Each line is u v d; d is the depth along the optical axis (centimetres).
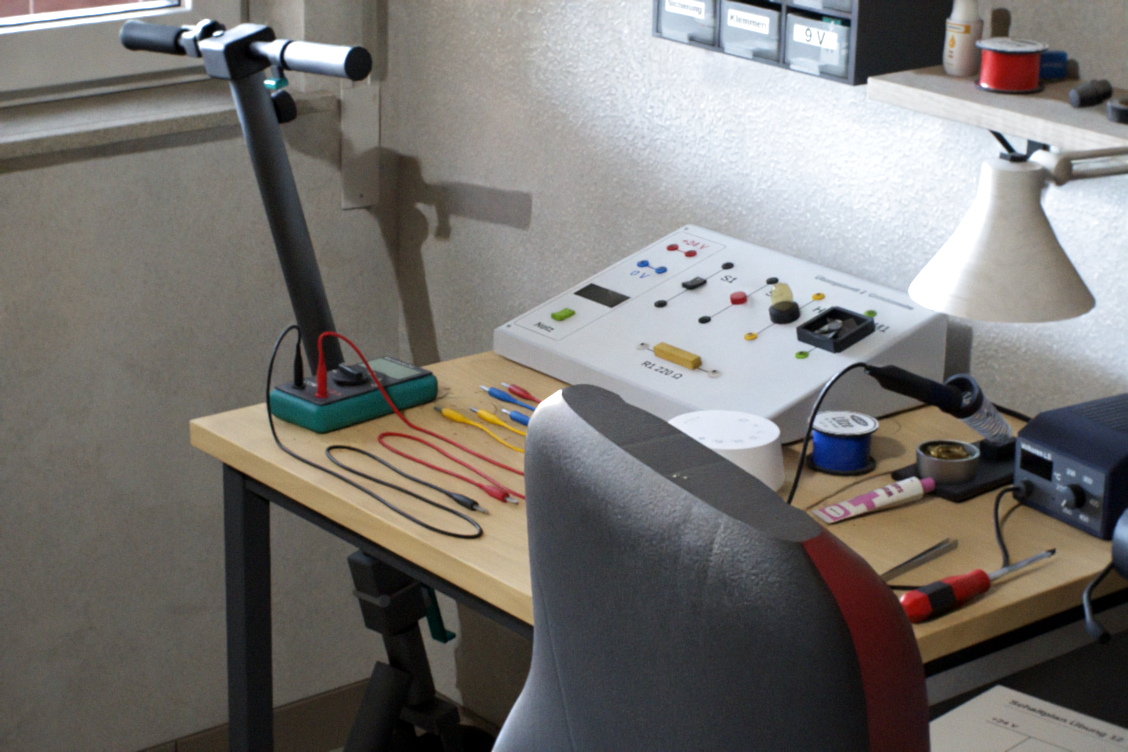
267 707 264.0
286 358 339.3
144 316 323.2
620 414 112.2
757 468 234.2
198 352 330.0
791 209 285.4
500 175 325.8
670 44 295.9
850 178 277.3
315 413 250.9
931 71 251.9
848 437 243.3
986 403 240.9
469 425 255.3
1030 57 242.3
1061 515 233.1
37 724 329.2
